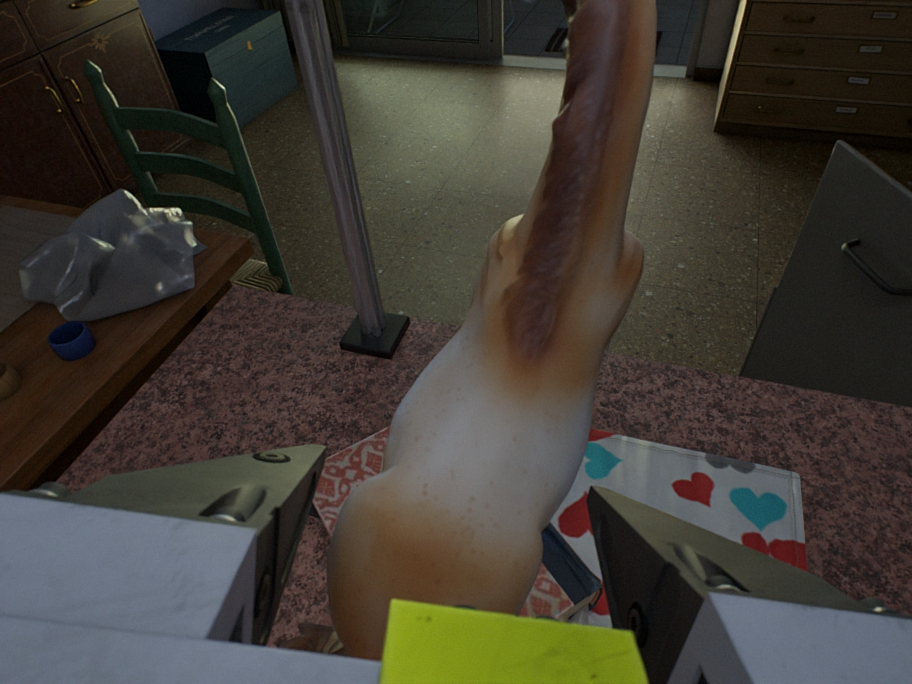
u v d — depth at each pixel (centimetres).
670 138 263.6
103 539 8.3
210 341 67.8
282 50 314.3
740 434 54.5
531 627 6.8
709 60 296.7
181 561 8.2
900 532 47.1
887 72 224.8
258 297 72.9
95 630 6.9
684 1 393.0
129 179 246.3
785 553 46.4
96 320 82.2
